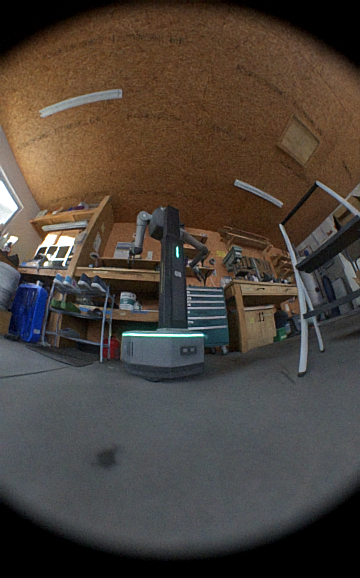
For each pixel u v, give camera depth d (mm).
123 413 198
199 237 2351
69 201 1825
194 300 1527
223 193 1958
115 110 652
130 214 2398
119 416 181
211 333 1377
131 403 261
